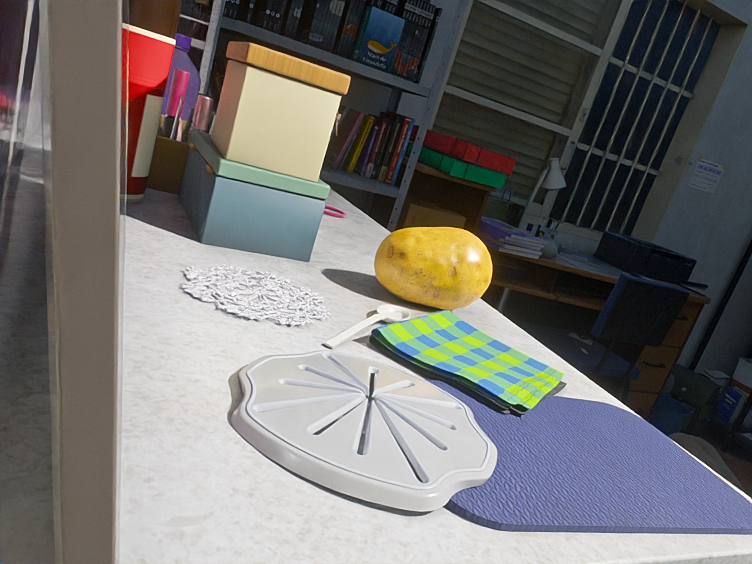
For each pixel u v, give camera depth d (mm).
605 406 416
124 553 181
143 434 238
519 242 2186
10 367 254
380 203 2315
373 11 1820
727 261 3374
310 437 256
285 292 445
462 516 251
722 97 2908
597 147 5041
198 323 352
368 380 314
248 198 504
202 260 463
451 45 1925
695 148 2958
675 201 3045
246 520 210
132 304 350
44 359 268
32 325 292
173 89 654
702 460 2599
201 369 302
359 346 394
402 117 2087
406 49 2002
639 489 314
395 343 393
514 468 295
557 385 424
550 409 381
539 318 2936
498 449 308
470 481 262
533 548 245
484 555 232
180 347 317
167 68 538
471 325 516
